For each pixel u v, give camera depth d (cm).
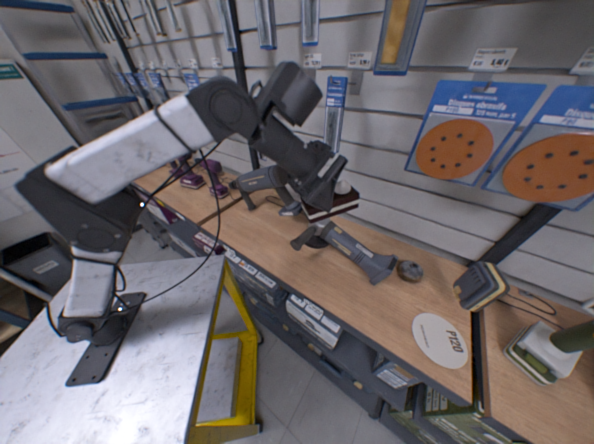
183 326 45.5
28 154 125.8
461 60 38.8
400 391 66.1
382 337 46.7
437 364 42.3
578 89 25.5
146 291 52.6
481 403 39.5
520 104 29.2
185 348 41.9
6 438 31.4
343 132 61.8
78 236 23.6
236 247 70.2
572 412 35.8
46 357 40.6
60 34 122.1
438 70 42.4
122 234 25.4
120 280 55.3
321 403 100.1
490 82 28.0
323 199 35.5
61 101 123.6
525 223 45.2
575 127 27.4
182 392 36.2
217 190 92.3
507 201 47.0
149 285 54.0
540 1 30.3
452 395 39.1
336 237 59.3
